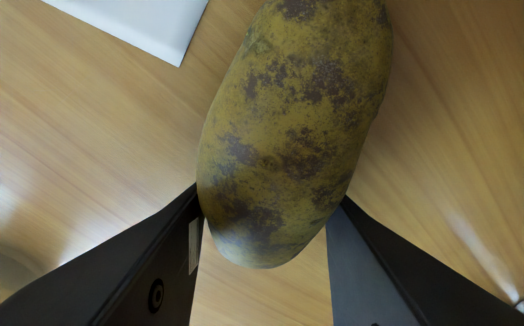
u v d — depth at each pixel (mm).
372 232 69
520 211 116
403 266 55
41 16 78
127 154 107
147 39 82
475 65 81
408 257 58
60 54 85
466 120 92
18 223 136
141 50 84
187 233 84
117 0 75
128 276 51
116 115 97
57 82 90
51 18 78
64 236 140
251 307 169
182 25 79
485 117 91
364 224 73
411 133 97
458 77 84
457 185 109
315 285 152
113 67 87
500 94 86
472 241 129
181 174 111
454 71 83
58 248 146
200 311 176
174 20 78
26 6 76
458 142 97
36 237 142
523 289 154
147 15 77
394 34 78
